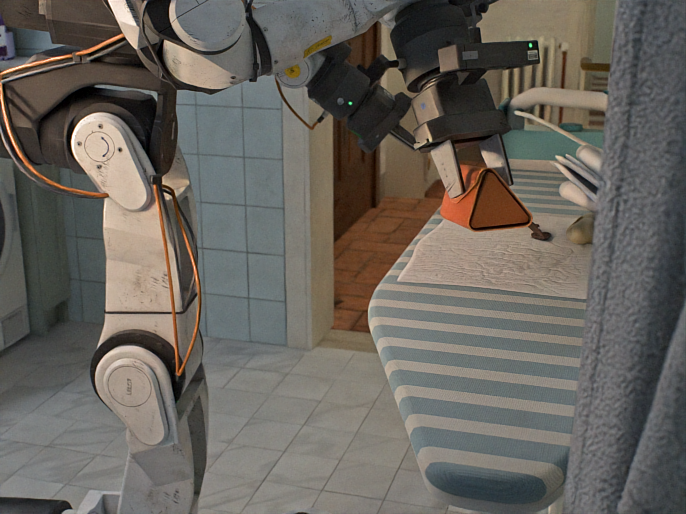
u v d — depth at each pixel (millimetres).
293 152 2940
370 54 4495
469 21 1140
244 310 3163
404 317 998
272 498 2299
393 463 2451
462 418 788
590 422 521
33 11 1278
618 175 488
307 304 3076
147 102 1371
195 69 1049
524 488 699
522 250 1210
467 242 1243
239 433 2602
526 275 1120
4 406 2758
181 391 1452
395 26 1107
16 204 3096
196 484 1624
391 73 4805
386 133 1676
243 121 2967
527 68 5362
